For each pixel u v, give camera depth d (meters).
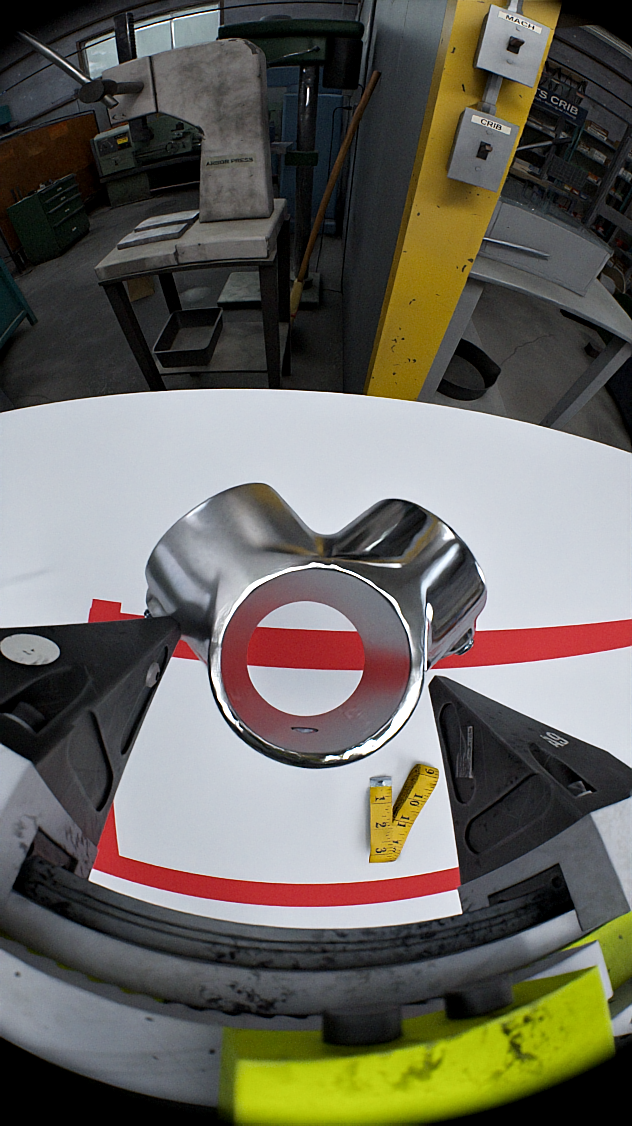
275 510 0.091
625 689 0.278
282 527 0.088
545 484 0.356
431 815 0.239
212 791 0.240
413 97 0.187
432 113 0.163
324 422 0.362
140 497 0.324
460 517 0.334
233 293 1.584
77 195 1.725
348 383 1.182
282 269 0.913
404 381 0.690
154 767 0.242
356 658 0.286
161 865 0.205
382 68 0.261
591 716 0.269
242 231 0.565
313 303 1.585
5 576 0.286
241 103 0.270
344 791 0.246
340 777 0.251
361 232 0.857
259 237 0.555
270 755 0.065
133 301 1.662
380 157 0.468
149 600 0.092
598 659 0.290
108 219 2.443
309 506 0.329
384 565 0.081
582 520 0.344
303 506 0.329
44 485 0.324
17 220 1.427
